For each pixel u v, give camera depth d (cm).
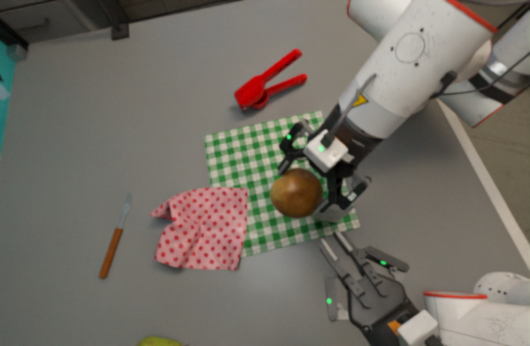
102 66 88.7
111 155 76.6
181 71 86.2
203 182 72.2
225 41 89.9
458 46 23.1
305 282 62.0
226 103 80.9
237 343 58.3
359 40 87.1
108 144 77.9
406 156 71.9
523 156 144.4
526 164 142.8
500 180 140.4
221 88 83.0
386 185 69.3
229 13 94.5
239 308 60.8
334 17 91.3
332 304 34.3
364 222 66.2
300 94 80.7
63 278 65.1
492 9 183.0
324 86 81.3
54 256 67.1
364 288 34.8
